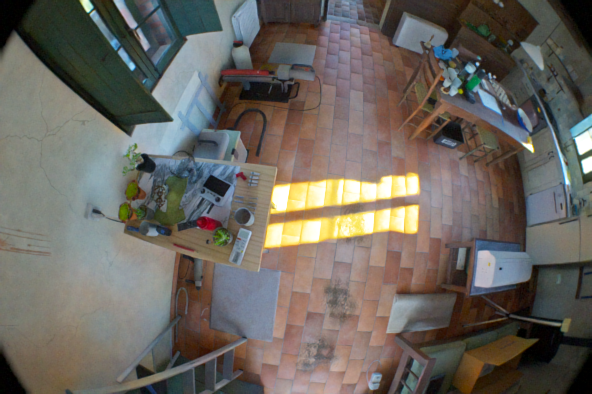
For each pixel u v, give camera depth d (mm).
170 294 1490
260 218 921
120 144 825
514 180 1811
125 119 744
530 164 1587
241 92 1961
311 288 1601
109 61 375
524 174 1763
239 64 1862
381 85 2051
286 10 2010
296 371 1423
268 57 2150
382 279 1605
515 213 1711
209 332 1500
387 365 1410
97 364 504
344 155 1846
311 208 1741
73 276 528
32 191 300
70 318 438
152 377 622
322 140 1879
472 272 1166
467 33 1448
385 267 1627
